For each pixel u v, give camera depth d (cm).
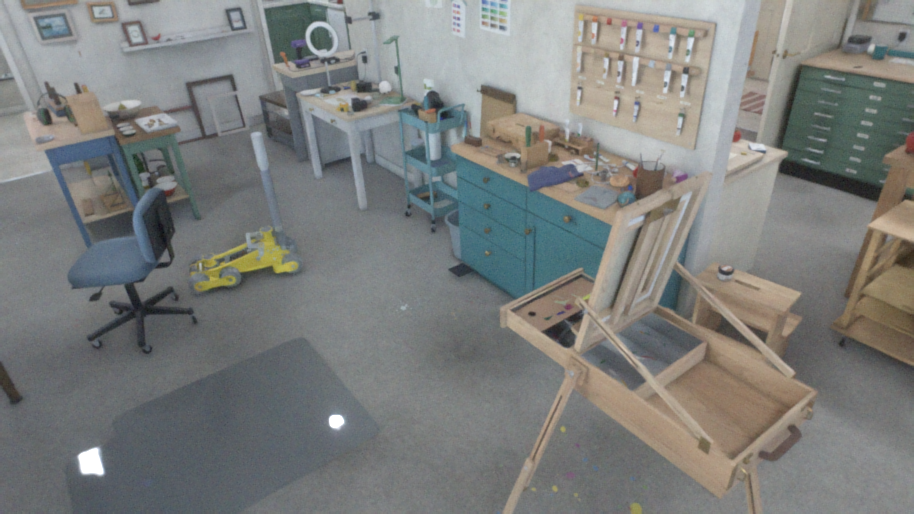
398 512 230.9
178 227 447.5
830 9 443.9
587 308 165.4
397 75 451.4
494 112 370.1
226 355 316.7
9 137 651.4
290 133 570.5
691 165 271.9
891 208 300.8
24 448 267.5
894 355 279.1
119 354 321.5
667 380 177.4
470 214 342.1
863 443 248.8
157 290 374.2
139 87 568.8
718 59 243.7
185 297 366.0
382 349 315.1
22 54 509.5
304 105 477.6
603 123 305.7
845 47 449.2
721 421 165.8
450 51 390.5
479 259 351.6
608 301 178.9
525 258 313.5
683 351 190.1
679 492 232.8
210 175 532.1
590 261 273.5
